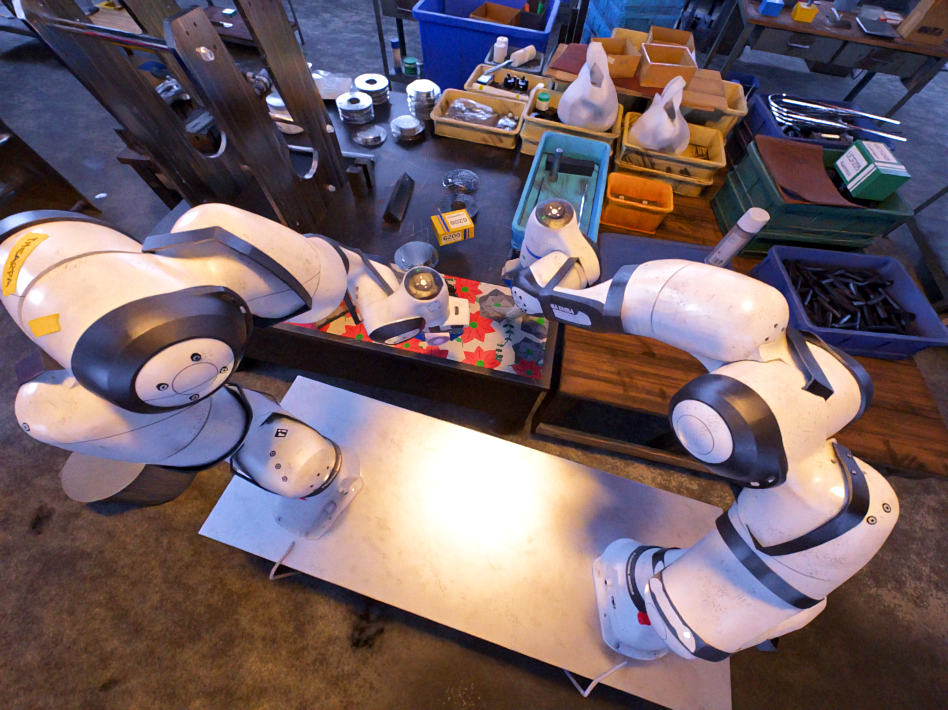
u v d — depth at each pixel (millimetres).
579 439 1444
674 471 1558
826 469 324
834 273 1223
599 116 1447
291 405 933
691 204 1516
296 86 1061
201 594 1244
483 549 795
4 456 1426
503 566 781
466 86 1730
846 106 1523
